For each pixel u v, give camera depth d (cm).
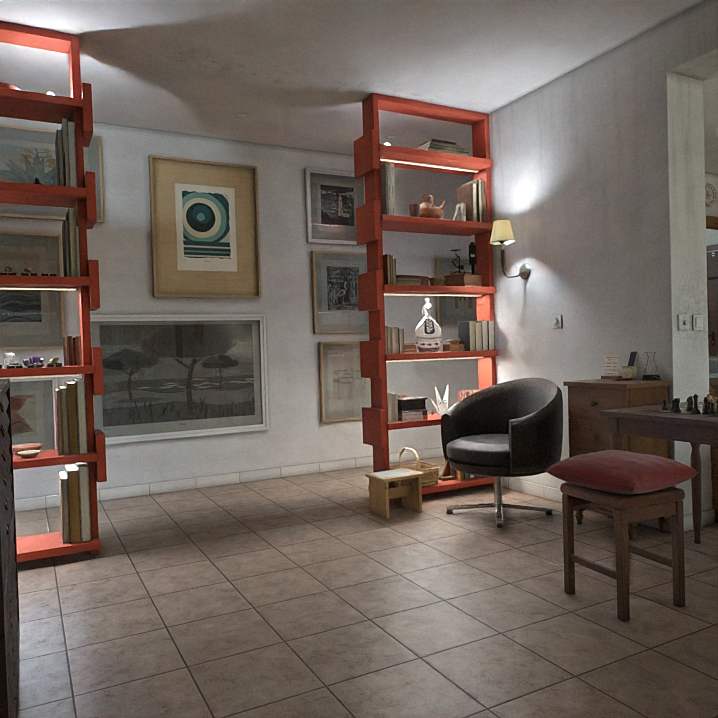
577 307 384.6
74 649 220.4
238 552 321.4
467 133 490.3
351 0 297.7
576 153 380.9
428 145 423.2
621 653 205.6
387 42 339.9
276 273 506.7
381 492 379.9
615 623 227.5
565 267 391.9
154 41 330.9
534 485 421.5
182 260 469.3
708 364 343.1
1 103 308.5
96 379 321.3
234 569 296.5
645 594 252.5
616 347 360.4
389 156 413.9
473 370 598.4
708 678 188.9
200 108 423.4
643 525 346.1
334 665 203.6
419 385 570.3
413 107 422.7
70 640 227.5
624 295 354.3
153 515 400.7
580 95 376.6
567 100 385.6
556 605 244.6
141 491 458.0
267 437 503.5
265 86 391.5
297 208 514.9
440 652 210.0
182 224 469.0
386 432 405.1
